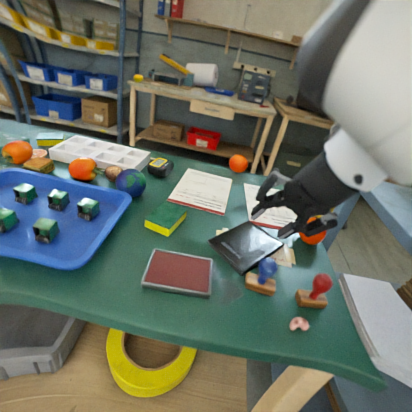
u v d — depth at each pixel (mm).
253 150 2975
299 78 208
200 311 351
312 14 2199
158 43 2489
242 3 2218
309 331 351
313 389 400
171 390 691
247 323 348
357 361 324
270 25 2287
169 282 369
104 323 324
